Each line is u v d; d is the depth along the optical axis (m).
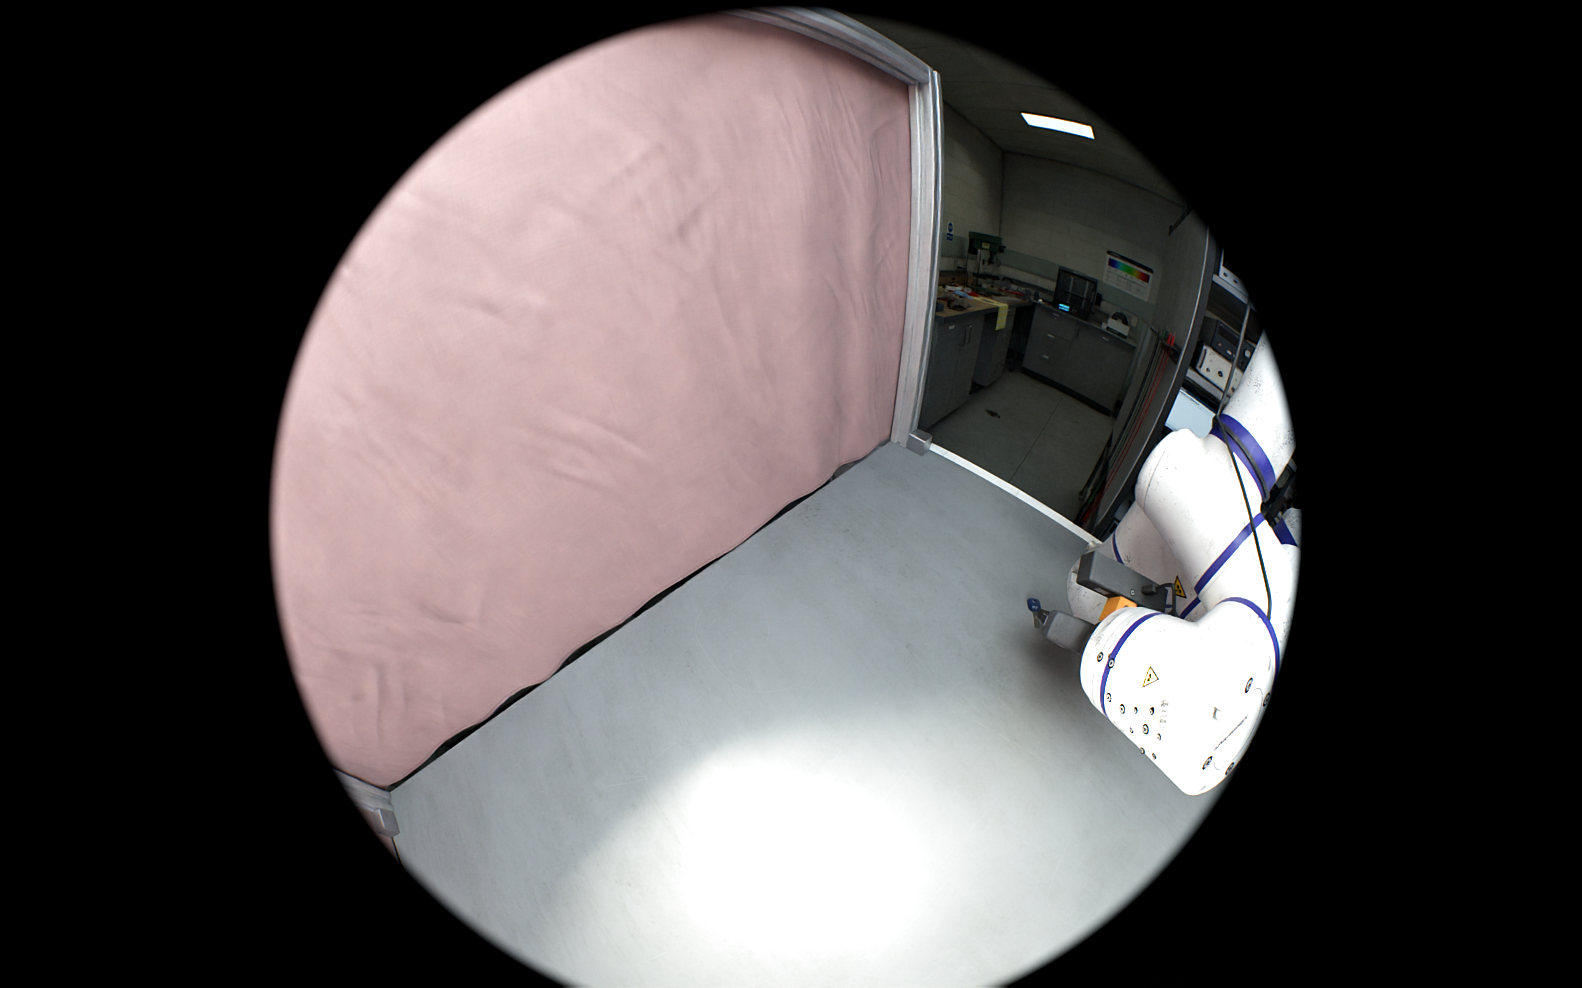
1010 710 0.331
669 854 0.244
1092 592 0.374
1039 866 0.183
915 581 0.477
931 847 0.236
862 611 0.451
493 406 0.217
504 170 0.107
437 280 0.126
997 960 0.102
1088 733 0.281
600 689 0.382
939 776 0.293
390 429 0.149
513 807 0.250
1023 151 1.703
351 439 0.120
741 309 0.337
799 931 0.181
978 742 0.312
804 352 0.429
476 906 0.116
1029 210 2.281
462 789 0.245
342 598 0.141
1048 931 0.108
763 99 0.176
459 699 0.288
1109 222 1.635
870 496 0.604
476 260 0.143
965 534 0.531
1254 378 0.077
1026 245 2.623
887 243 0.417
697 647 0.426
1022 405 2.702
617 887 0.205
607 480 0.341
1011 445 2.241
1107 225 1.680
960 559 0.497
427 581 0.218
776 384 0.437
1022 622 0.411
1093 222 1.791
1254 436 0.087
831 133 0.244
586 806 0.273
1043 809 0.233
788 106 0.191
